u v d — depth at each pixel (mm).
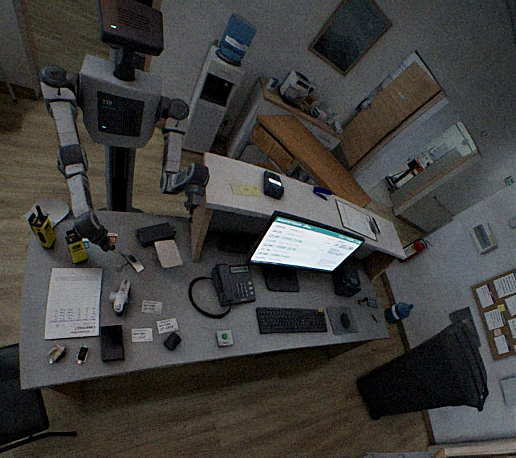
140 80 437
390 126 2681
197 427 1457
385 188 4759
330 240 1108
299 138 1405
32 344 476
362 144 3077
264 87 1420
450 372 1794
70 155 378
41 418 596
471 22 1082
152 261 844
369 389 2484
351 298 1713
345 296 1658
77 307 603
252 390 1805
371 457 2358
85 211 436
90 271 646
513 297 2303
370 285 1922
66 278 576
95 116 430
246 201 841
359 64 1511
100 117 442
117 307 670
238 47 991
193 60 1070
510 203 2092
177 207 1606
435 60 1497
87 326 625
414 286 3164
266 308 1191
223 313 1038
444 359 1793
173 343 828
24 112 662
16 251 739
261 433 1769
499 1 873
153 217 861
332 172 1565
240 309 1115
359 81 1708
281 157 1382
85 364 609
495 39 1213
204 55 1067
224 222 1052
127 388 1193
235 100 1589
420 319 3187
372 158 3033
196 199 638
